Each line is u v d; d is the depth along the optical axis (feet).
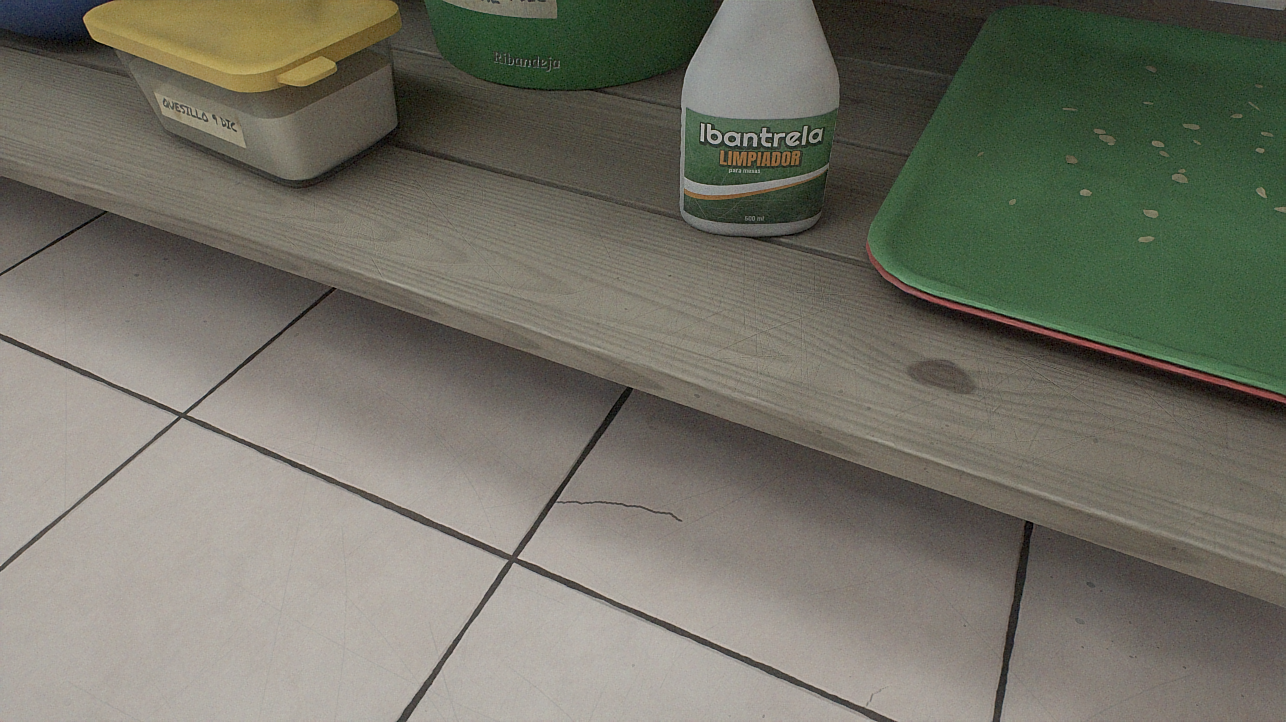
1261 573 1.010
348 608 1.825
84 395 2.318
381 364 2.395
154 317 2.562
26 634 1.789
